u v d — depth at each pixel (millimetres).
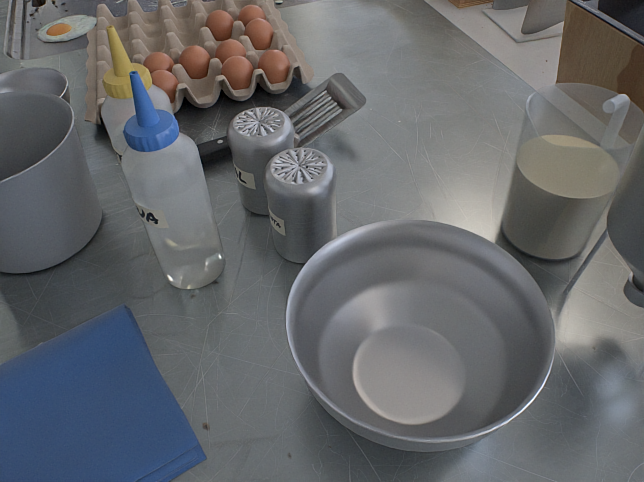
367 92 784
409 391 458
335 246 460
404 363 476
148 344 502
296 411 452
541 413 442
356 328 492
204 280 538
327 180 499
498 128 714
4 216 498
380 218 605
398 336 496
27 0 1130
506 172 652
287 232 532
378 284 502
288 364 483
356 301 496
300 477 415
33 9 1101
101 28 878
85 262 576
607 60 698
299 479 414
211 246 520
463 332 482
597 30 696
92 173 679
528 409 445
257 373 478
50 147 616
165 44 831
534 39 917
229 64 734
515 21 958
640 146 365
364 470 416
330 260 464
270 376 475
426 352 483
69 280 559
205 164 683
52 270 570
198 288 546
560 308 513
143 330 513
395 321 503
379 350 486
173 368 484
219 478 416
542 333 402
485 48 903
